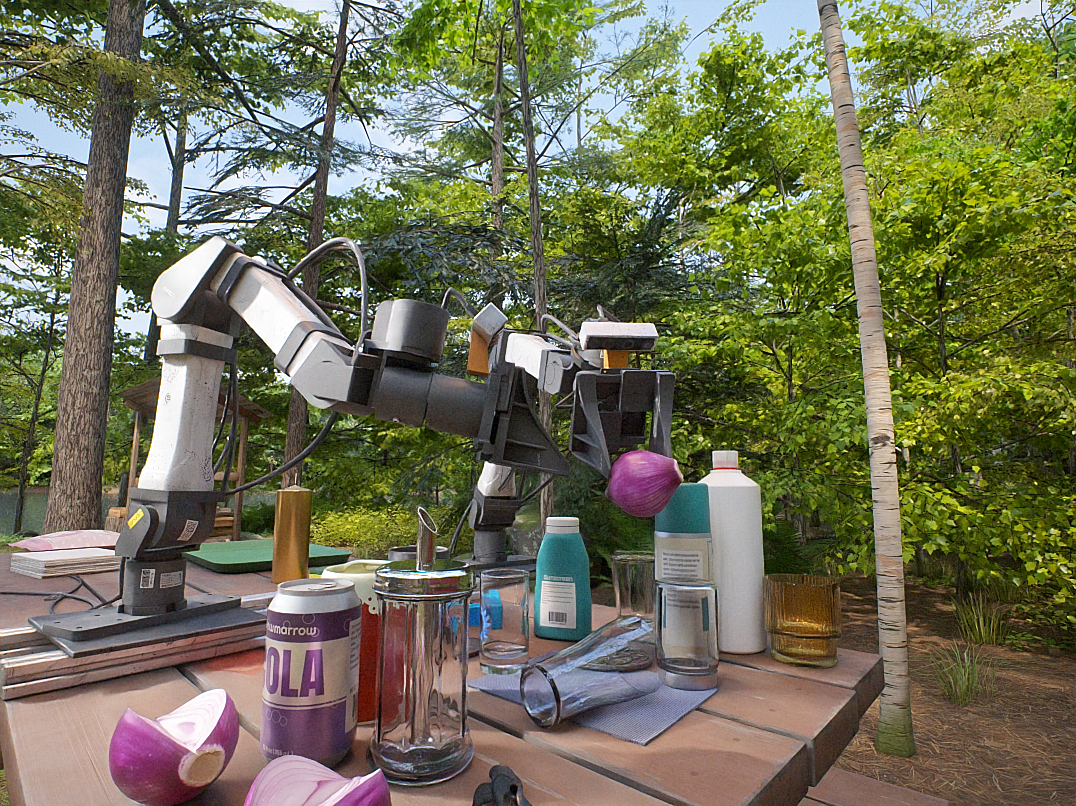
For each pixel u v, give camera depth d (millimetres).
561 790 351
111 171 7238
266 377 9665
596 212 4882
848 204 2138
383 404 531
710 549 627
